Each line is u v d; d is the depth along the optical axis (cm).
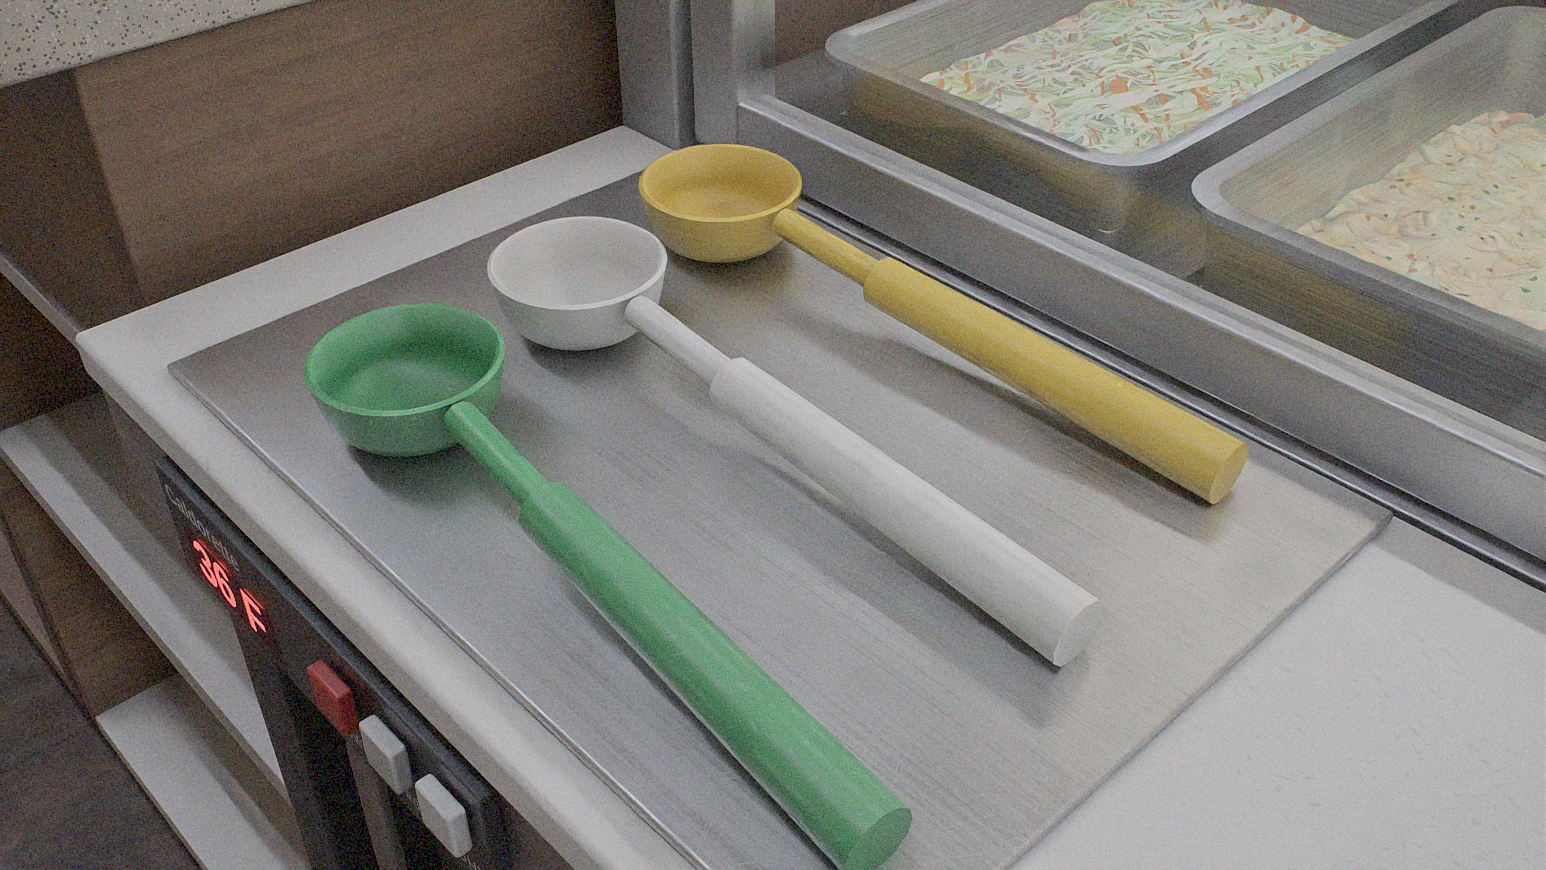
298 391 48.3
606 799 35.4
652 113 63.8
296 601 44.3
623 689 37.7
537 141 65.6
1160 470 43.9
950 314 47.9
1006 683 37.8
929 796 34.9
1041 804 34.7
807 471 42.9
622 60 63.8
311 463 45.2
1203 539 42.3
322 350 45.7
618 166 62.2
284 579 45.1
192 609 91.8
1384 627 40.0
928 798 34.9
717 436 46.3
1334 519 43.0
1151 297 48.2
